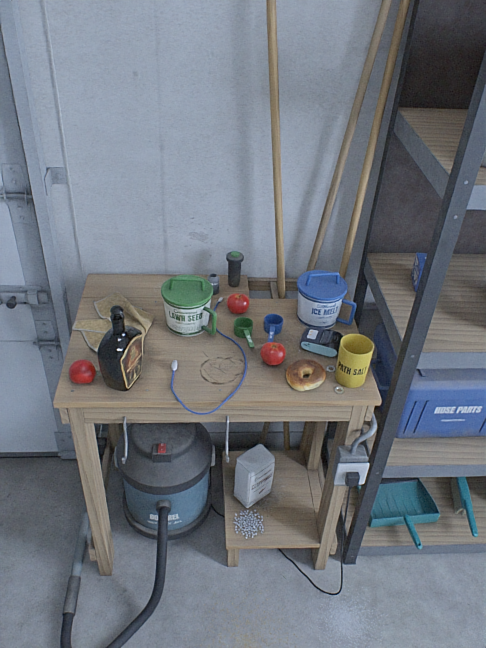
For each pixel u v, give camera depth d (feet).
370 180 5.624
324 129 5.287
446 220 3.955
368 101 5.154
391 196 5.523
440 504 6.980
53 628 5.967
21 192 5.295
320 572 6.583
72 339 5.188
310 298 5.248
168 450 5.917
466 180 3.776
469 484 7.230
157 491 6.021
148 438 6.048
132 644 5.884
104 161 5.355
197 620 6.101
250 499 6.473
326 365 5.080
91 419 4.868
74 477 7.419
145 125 5.172
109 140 5.237
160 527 5.972
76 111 5.062
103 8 4.584
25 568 6.450
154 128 5.193
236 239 5.944
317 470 7.039
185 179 5.509
